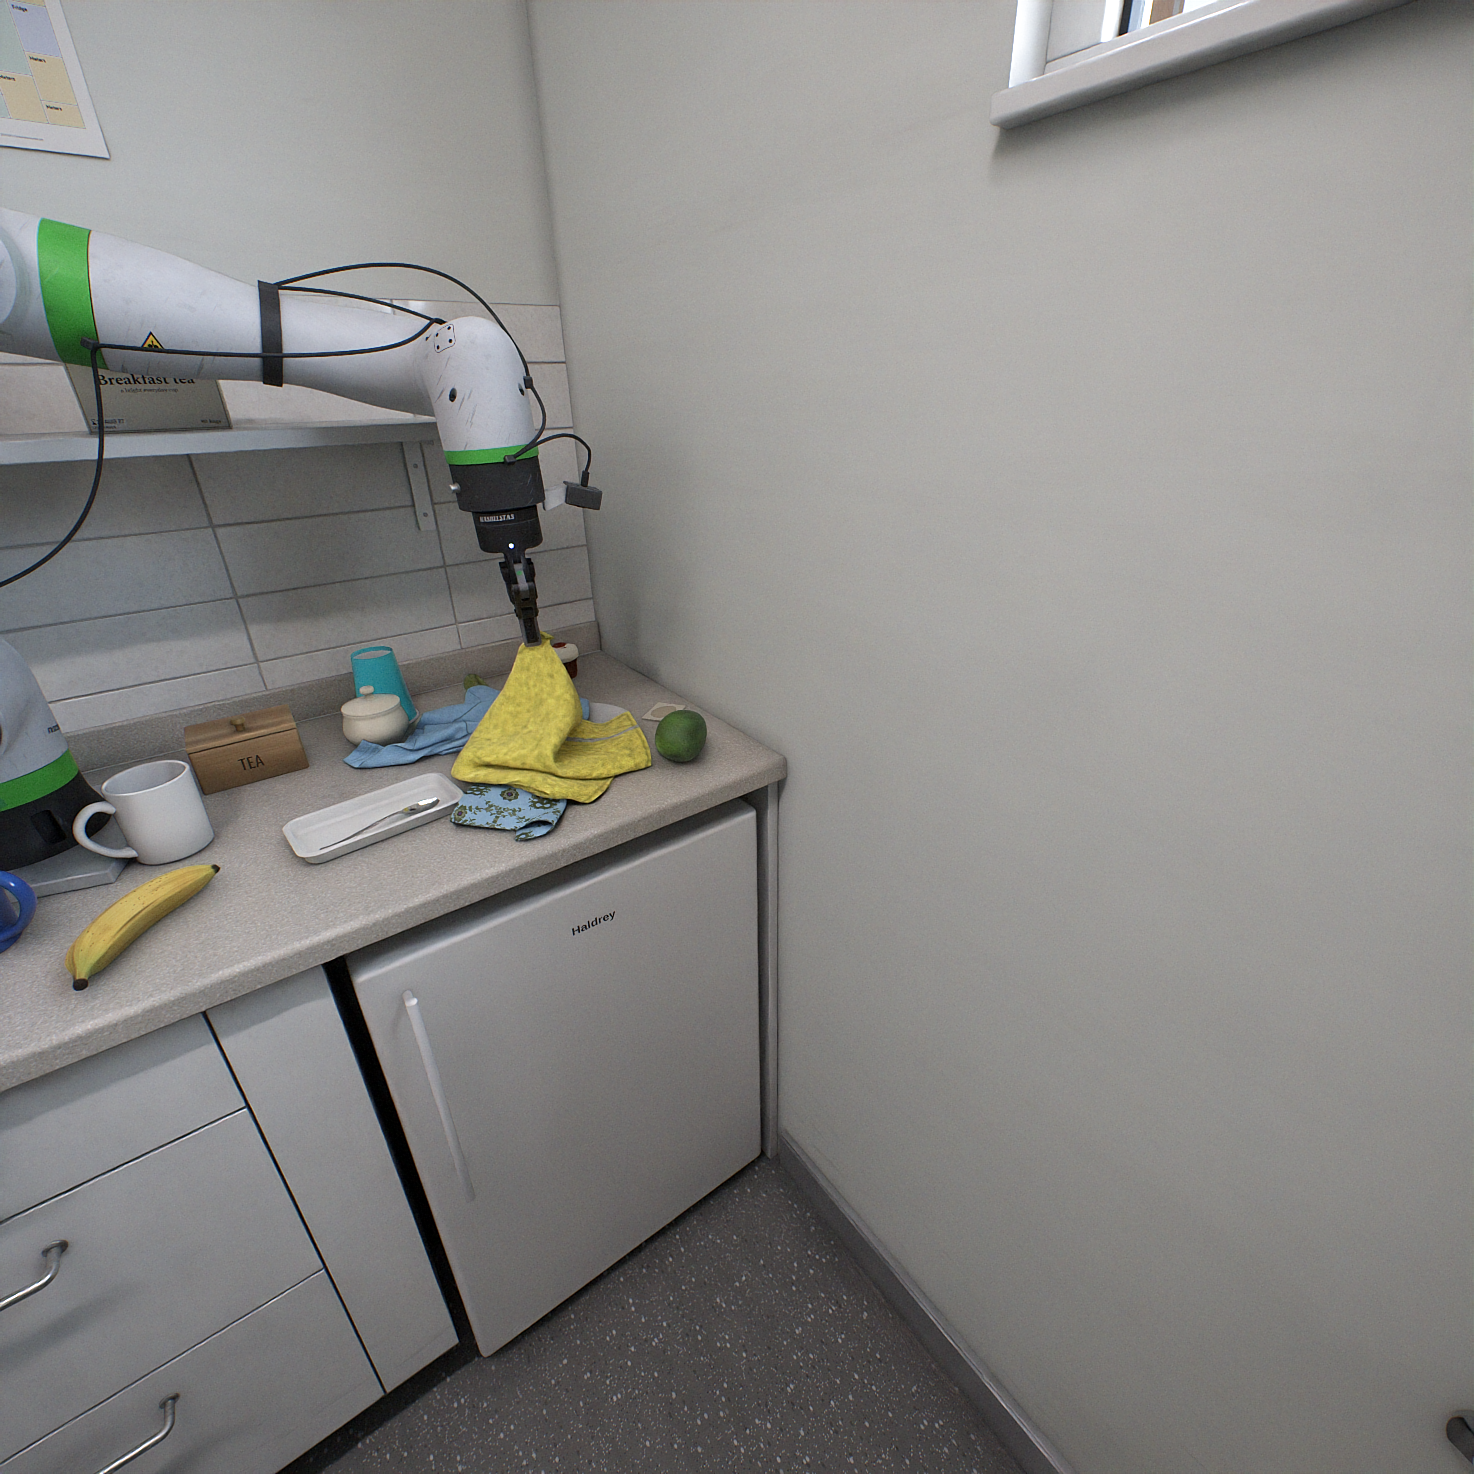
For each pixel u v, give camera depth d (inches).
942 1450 40.16
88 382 31.65
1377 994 19.76
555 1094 38.72
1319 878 20.13
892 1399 42.20
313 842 32.99
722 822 39.50
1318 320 16.92
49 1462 28.97
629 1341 45.01
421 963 31.11
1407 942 18.87
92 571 37.63
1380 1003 19.76
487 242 43.12
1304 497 18.05
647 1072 42.69
